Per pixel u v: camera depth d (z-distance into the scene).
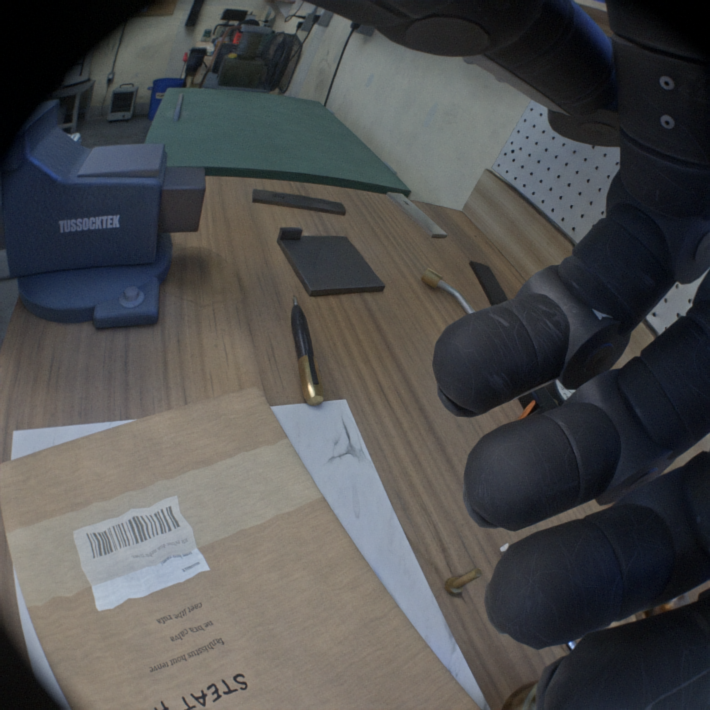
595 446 0.068
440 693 0.203
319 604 0.217
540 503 0.067
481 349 0.075
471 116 0.704
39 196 0.197
